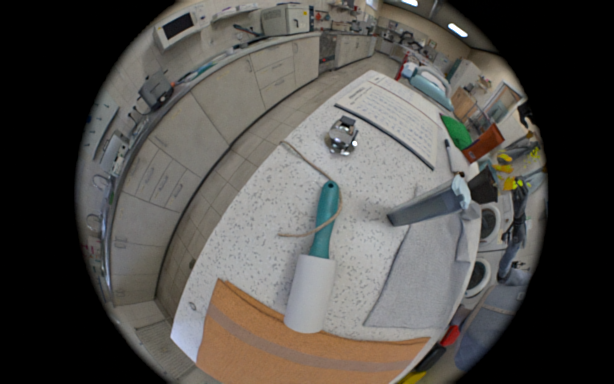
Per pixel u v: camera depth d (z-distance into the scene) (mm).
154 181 573
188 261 919
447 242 185
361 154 248
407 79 423
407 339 122
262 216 211
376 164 242
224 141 1107
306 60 1209
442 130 299
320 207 192
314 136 261
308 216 212
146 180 494
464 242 172
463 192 72
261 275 182
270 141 1327
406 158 249
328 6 729
